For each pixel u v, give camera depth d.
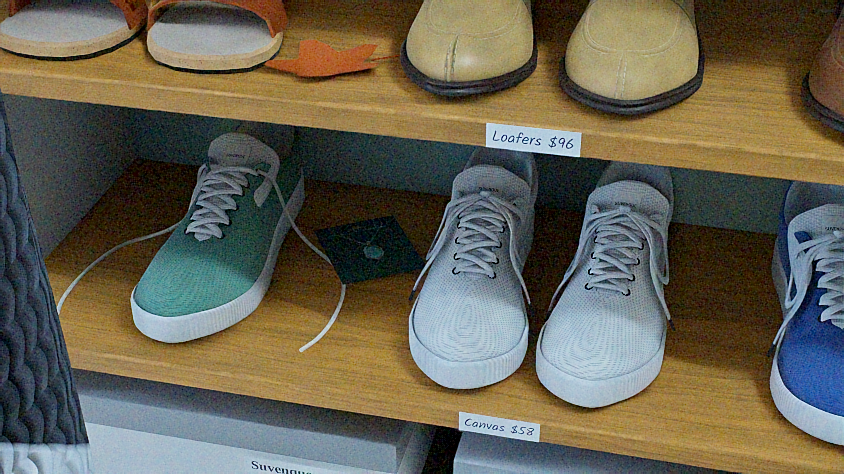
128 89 0.848
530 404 0.930
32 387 0.178
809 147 0.761
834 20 0.925
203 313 0.977
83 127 1.142
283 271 1.081
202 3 0.926
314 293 1.053
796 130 0.779
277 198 1.095
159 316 0.967
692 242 1.115
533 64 0.852
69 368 0.191
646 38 0.803
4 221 0.164
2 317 0.169
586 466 0.959
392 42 0.897
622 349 0.916
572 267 0.978
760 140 0.769
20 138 1.038
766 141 0.767
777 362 0.935
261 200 1.060
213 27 0.889
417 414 0.938
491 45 0.810
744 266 1.082
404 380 0.955
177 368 0.973
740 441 0.894
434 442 1.154
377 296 1.048
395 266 1.079
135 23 0.898
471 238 0.995
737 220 1.129
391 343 0.994
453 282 0.973
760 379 0.952
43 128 1.073
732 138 0.771
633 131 0.780
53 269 1.086
